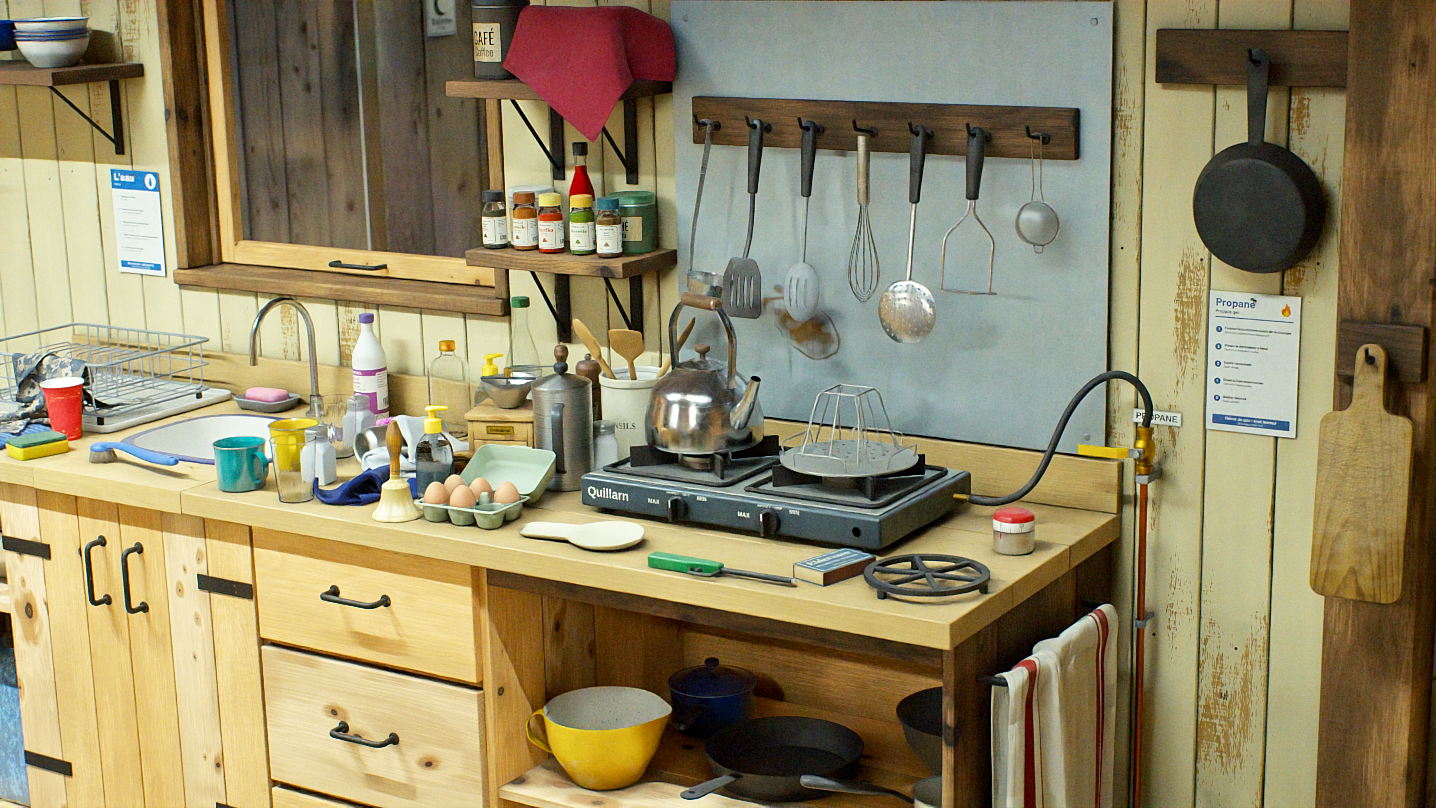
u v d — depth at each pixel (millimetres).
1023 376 3434
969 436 3509
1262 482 3274
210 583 3696
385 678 3522
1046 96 3314
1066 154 3295
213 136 4415
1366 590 2995
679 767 3534
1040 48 3303
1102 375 3297
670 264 3745
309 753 3655
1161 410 3338
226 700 3739
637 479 3422
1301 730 3324
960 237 3443
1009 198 3383
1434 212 2955
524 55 3650
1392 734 3142
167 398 4244
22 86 4568
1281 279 3195
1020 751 3027
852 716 3740
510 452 3565
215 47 4361
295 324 4287
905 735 3438
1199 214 3159
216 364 4399
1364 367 2987
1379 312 3024
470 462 3558
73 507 3850
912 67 3426
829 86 3513
